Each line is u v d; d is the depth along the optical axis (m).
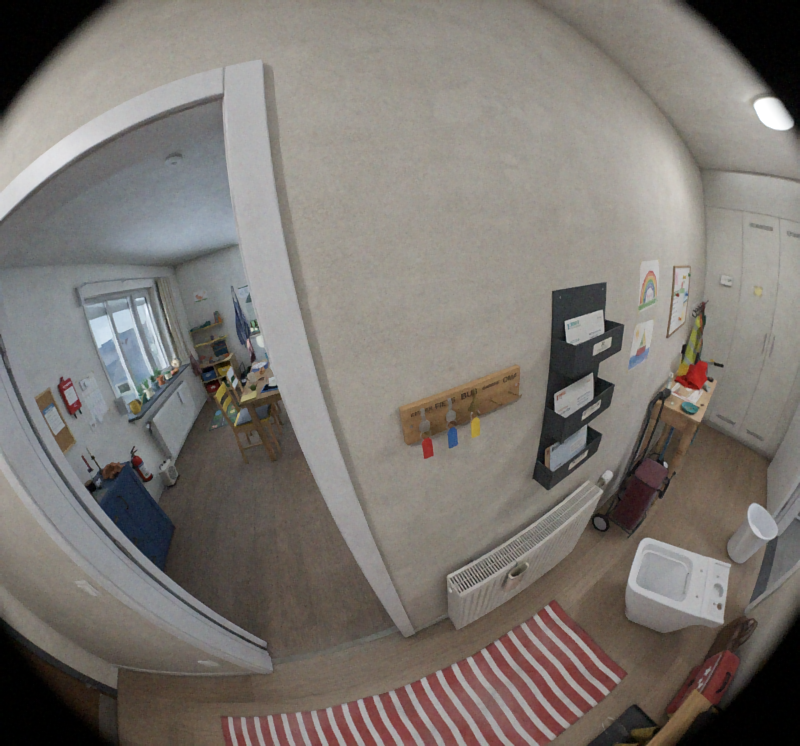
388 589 0.730
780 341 0.740
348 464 0.513
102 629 0.359
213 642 0.610
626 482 1.580
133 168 0.741
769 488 0.673
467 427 0.602
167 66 0.144
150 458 2.199
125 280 2.191
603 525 1.284
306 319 0.397
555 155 0.453
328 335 0.418
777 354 0.789
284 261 0.344
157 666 0.536
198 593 1.217
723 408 1.447
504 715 0.522
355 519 0.554
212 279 4.244
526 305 0.553
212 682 0.651
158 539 1.447
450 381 0.538
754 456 1.031
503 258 0.491
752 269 0.886
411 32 0.253
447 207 0.416
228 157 0.260
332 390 0.451
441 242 0.435
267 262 0.335
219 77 0.192
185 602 0.652
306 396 0.423
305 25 0.196
